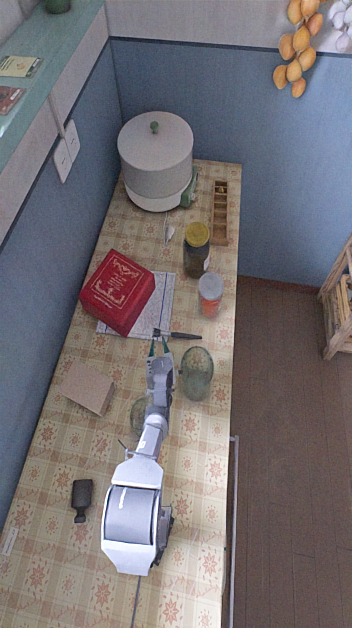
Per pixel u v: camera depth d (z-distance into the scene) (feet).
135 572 1.463
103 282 3.372
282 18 3.503
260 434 5.473
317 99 4.044
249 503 4.979
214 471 2.730
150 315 3.465
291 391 5.829
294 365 6.071
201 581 2.373
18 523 2.563
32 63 1.961
